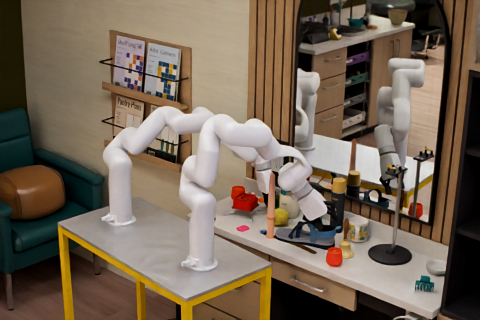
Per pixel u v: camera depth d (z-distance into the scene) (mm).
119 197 3812
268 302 3634
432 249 3651
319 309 4212
